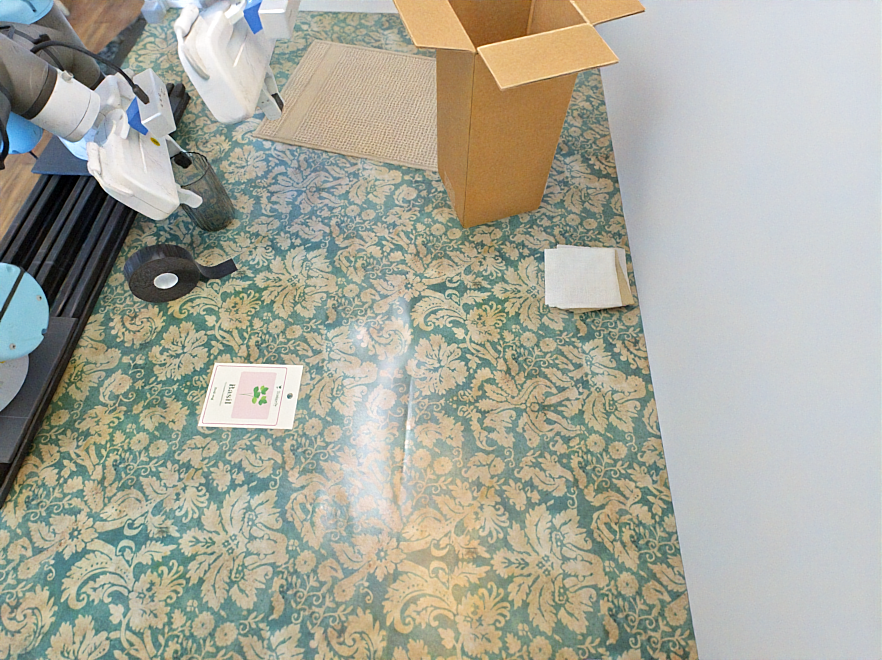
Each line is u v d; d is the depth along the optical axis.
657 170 0.591
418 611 0.465
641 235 0.631
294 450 0.540
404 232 0.688
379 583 0.477
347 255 0.669
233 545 0.494
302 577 0.480
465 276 0.651
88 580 0.480
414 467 0.530
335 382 0.579
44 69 0.459
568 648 0.450
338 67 0.867
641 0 0.673
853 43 0.303
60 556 0.491
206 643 0.454
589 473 0.526
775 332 0.362
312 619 0.463
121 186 0.498
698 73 0.500
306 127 0.792
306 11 0.957
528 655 0.448
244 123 0.801
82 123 0.492
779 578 0.345
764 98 0.389
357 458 0.536
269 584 0.477
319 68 0.866
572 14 0.480
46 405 0.563
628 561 0.484
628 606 0.466
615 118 0.760
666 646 0.450
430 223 0.695
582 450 0.538
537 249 0.672
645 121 0.637
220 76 0.422
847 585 0.287
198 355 0.598
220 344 0.605
